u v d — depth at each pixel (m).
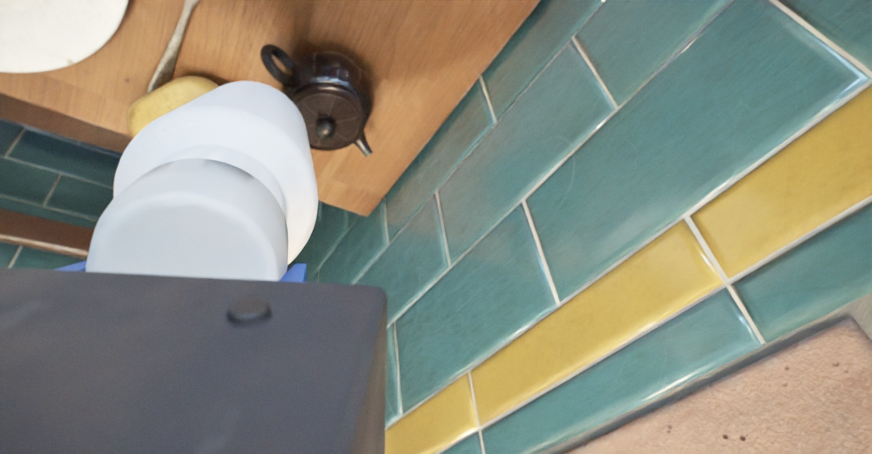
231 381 0.057
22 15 0.396
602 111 0.350
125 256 0.119
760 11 0.268
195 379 0.057
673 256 0.270
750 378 0.219
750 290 0.231
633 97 0.329
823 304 0.205
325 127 0.429
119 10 0.394
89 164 1.122
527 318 0.351
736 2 0.283
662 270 0.273
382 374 0.081
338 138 0.459
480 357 0.383
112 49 0.438
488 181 0.444
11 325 0.066
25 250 0.934
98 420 0.050
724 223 0.252
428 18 0.450
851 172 0.211
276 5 0.426
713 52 0.286
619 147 0.327
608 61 0.359
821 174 0.220
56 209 1.017
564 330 0.319
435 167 0.538
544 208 0.372
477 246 0.428
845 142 0.216
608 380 0.280
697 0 0.307
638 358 0.269
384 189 0.607
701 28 0.302
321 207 0.849
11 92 0.457
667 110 0.302
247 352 0.063
